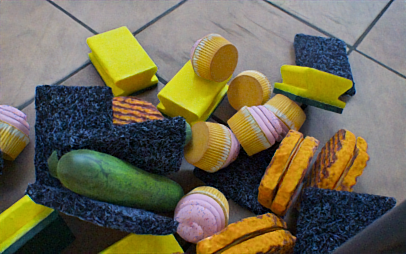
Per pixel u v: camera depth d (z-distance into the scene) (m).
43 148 0.410
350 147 0.415
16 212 0.338
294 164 0.377
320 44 0.606
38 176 0.410
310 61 0.576
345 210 0.380
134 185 0.331
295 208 0.434
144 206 0.354
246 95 0.484
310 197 0.364
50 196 0.314
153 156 0.368
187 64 0.502
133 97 0.467
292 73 0.480
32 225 0.328
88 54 0.532
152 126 0.335
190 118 0.468
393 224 0.186
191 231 0.360
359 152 0.412
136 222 0.280
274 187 0.377
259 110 0.421
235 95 0.491
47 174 0.411
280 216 0.423
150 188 0.349
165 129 0.338
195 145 0.414
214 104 0.504
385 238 0.191
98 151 0.332
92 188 0.302
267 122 0.413
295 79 0.476
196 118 0.461
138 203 0.344
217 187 0.435
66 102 0.415
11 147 0.409
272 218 0.368
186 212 0.359
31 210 0.344
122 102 0.462
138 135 0.332
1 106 0.417
